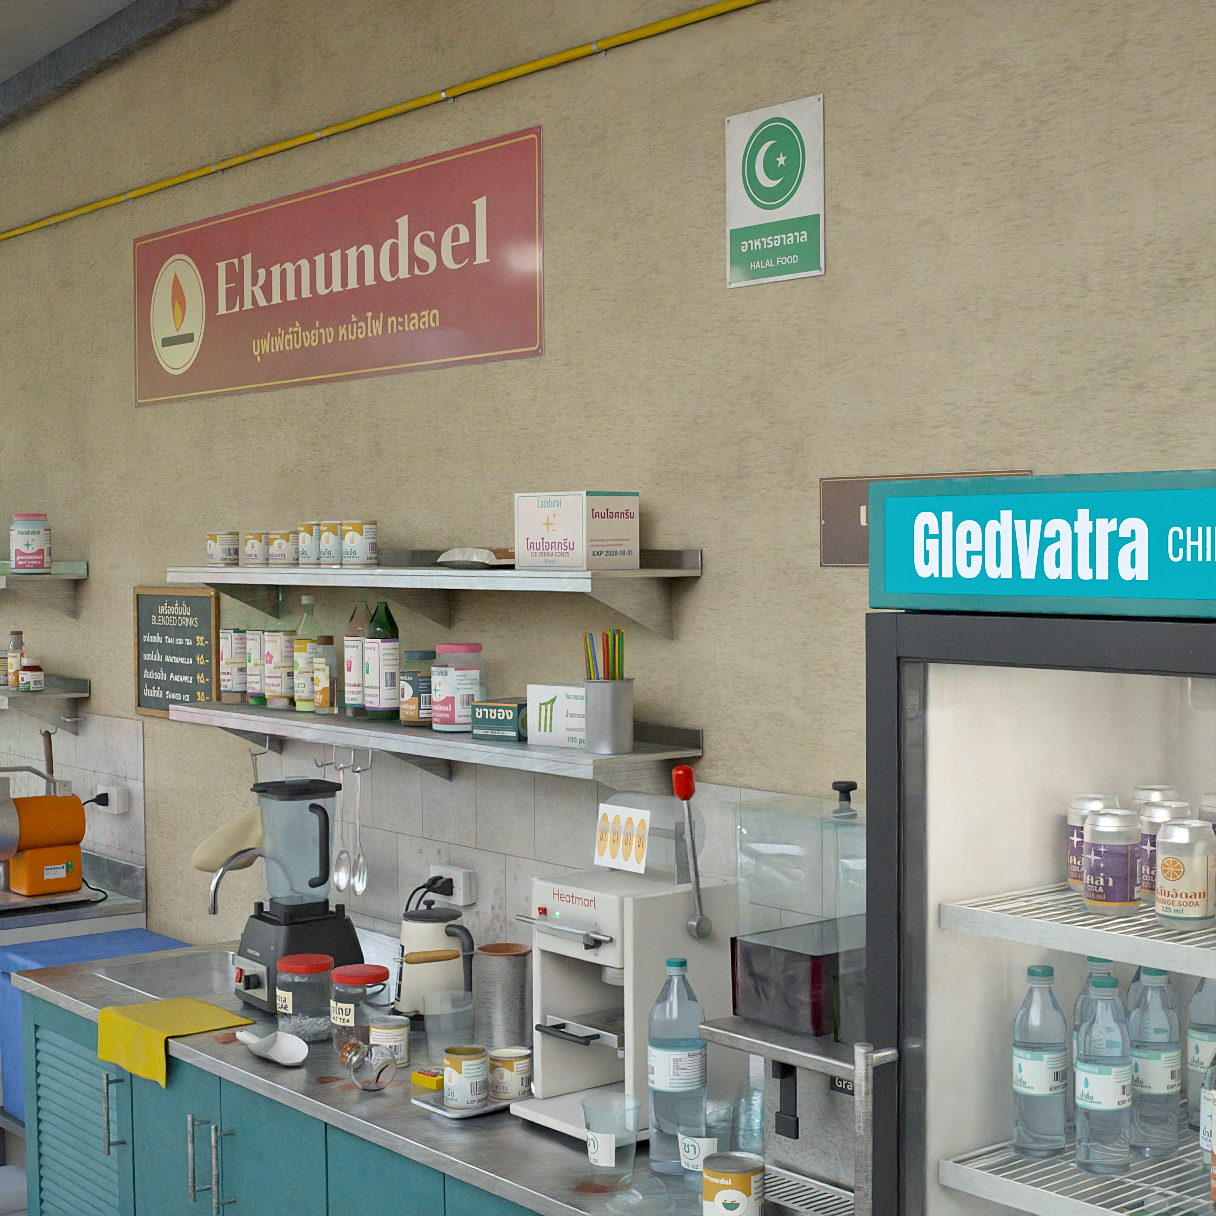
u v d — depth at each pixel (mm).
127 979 4508
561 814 3886
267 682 4442
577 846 3849
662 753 3503
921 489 2275
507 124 3972
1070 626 2111
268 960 3989
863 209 3227
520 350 3953
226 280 4883
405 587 3841
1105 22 2845
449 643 3945
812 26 3304
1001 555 2186
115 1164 4089
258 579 4285
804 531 3352
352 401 4449
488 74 4018
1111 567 2072
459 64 4096
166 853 5222
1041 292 2951
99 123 5432
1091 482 2089
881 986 2337
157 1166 3920
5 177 5949
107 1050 4017
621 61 3692
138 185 5254
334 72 4476
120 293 5351
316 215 4545
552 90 3856
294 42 4610
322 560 4227
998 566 2189
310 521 4603
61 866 5249
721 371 3502
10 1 4970
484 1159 3064
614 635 3508
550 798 3912
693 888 3148
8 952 4936
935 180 3105
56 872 5241
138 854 5343
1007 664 2184
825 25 3281
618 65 3699
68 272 5609
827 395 3302
